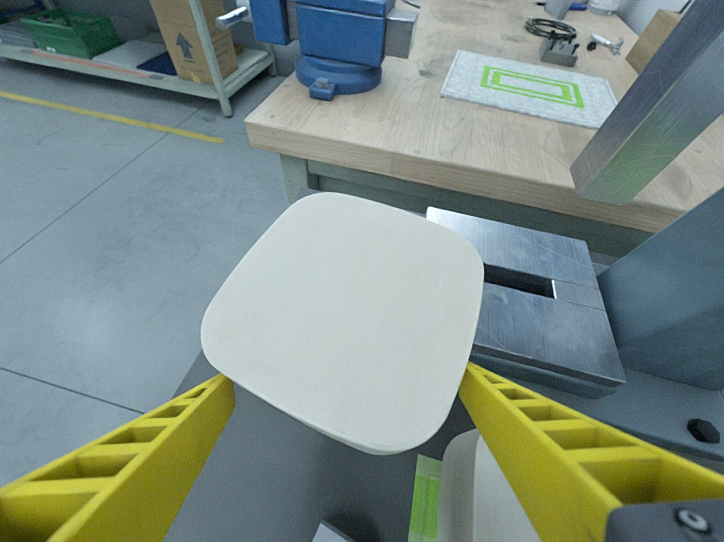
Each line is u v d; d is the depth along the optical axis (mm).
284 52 2244
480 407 98
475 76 509
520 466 75
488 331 186
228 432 188
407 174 382
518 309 197
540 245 235
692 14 98
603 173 128
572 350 182
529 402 83
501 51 612
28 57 1953
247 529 161
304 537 161
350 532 163
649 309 179
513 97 467
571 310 200
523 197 366
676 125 108
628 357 199
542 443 66
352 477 178
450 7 804
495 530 120
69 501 56
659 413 196
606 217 359
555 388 198
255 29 425
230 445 184
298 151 396
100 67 1892
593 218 365
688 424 192
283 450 184
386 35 404
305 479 176
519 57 597
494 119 428
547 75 535
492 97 462
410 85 478
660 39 548
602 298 217
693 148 417
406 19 387
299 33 414
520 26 738
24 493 56
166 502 71
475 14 778
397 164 374
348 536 161
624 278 203
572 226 414
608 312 208
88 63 1914
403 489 176
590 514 53
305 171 454
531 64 564
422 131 393
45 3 2402
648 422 192
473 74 514
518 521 123
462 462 153
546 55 583
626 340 189
